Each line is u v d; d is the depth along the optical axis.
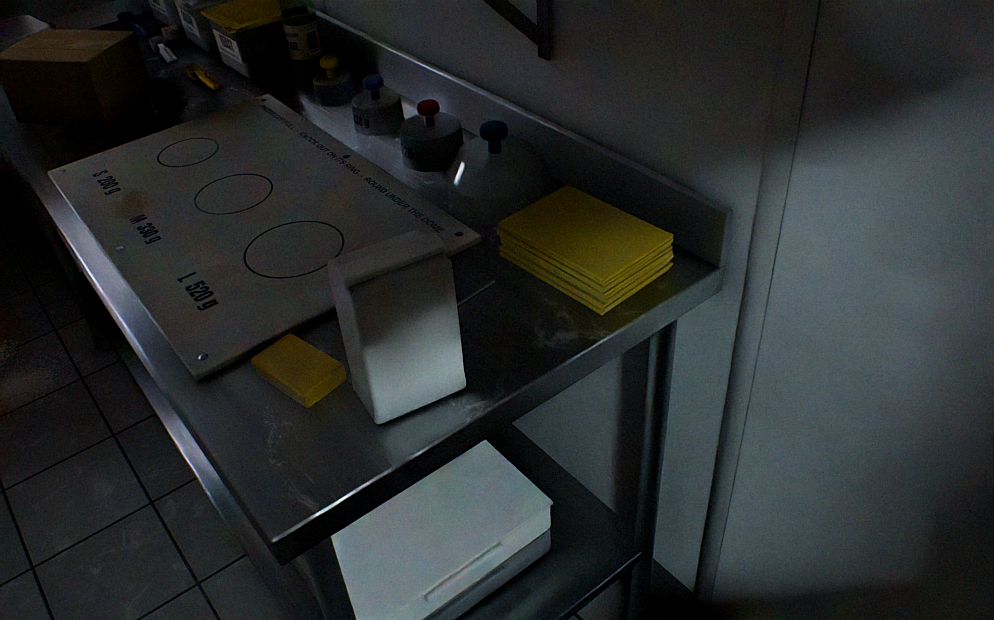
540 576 1.505
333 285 0.882
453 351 0.932
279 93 1.695
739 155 1.052
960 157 0.820
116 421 2.255
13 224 3.128
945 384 0.949
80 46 1.594
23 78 1.591
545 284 1.134
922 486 1.041
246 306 1.113
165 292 1.149
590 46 1.184
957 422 0.958
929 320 0.931
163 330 1.082
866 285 0.981
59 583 1.851
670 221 1.179
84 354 2.489
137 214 1.322
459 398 0.971
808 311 1.072
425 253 0.858
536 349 1.031
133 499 2.036
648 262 1.097
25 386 2.388
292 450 0.920
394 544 1.399
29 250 2.973
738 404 1.260
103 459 2.146
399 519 1.440
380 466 0.896
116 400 2.321
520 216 1.168
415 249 0.860
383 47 1.625
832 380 1.089
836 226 0.979
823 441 1.151
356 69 1.760
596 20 1.152
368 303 0.836
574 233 1.127
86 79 1.551
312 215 1.286
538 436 1.867
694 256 1.166
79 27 2.732
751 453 1.290
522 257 1.158
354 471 0.892
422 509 1.454
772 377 1.179
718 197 1.113
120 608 1.794
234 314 1.100
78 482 2.087
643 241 1.103
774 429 1.223
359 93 1.542
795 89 0.939
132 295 1.168
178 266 1.198
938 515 1.040
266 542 0.856
